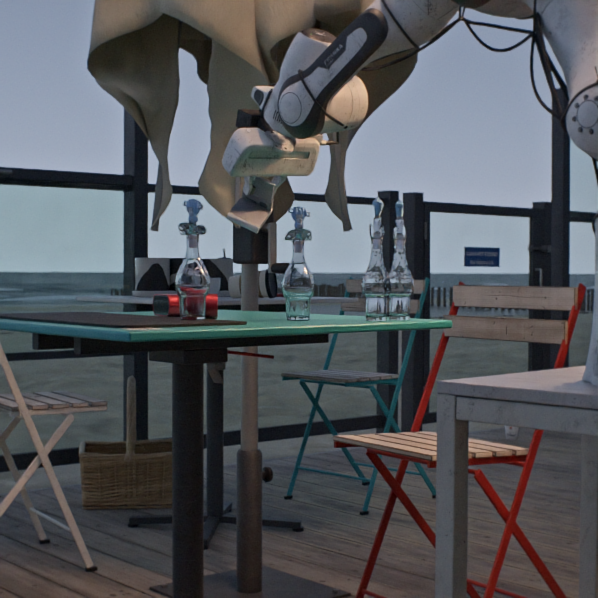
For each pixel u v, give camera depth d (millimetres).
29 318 1976
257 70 2802
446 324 2077
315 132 1941
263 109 2096
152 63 3100
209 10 2657
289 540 3762
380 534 2763
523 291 2682
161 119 3076
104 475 4231
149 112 3059
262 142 2082
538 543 3716
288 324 1894
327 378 4196
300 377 4298
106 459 4220
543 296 2629
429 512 4203
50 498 4429
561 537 3807
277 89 2061
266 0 2702
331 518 4102
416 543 3731
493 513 4184
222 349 2111
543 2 1620
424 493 4572
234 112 2836
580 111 1494
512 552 3593
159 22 3087
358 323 1940
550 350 6525
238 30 2684
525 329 2634
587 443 1833
